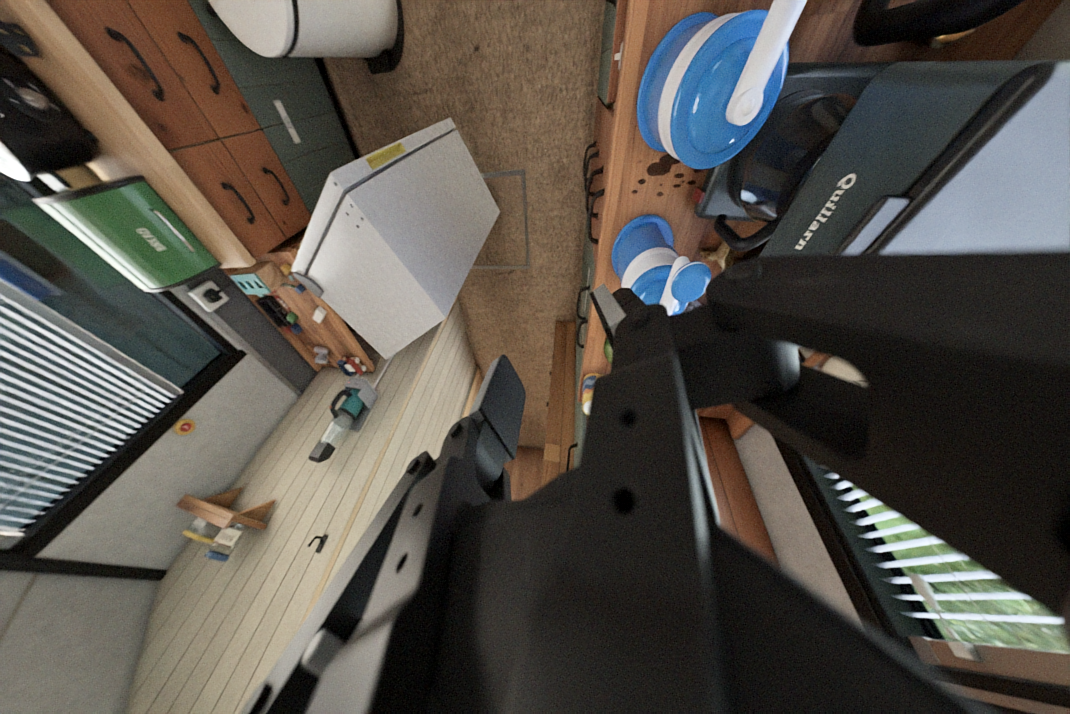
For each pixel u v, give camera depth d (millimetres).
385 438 1138
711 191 369
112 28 517
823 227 198
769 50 175
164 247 700
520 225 1392
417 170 827
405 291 763
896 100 153
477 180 1195
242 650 714
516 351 2113
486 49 937
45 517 646
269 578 829
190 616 778
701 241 453
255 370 1145
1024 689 247
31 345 615
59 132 534
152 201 660
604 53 705
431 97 1075
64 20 462
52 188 624
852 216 177
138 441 800
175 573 864
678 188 407
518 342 2035
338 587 52
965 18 156
